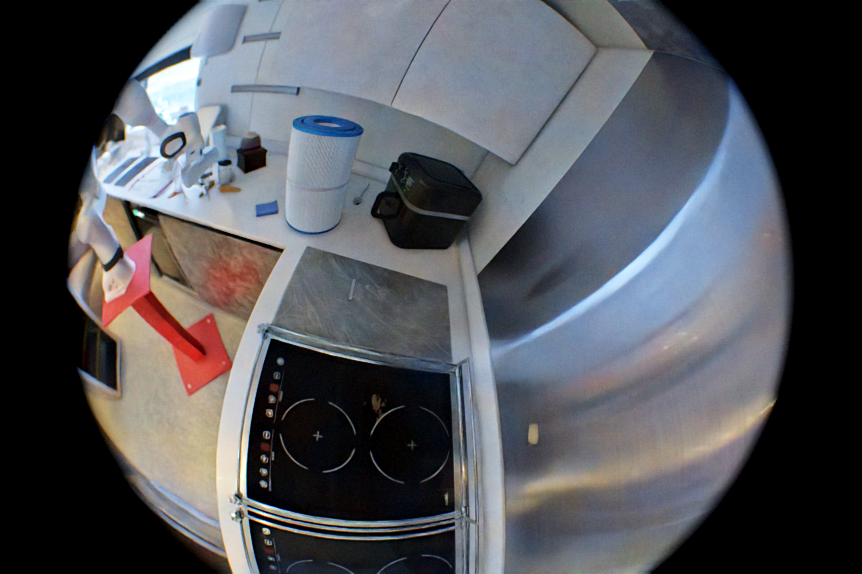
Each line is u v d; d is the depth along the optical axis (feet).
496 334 1.983
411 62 1.405
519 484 1.033
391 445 1.308
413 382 1.731
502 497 1.059
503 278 2.120
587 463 0.707
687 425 0.283
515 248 2.049
